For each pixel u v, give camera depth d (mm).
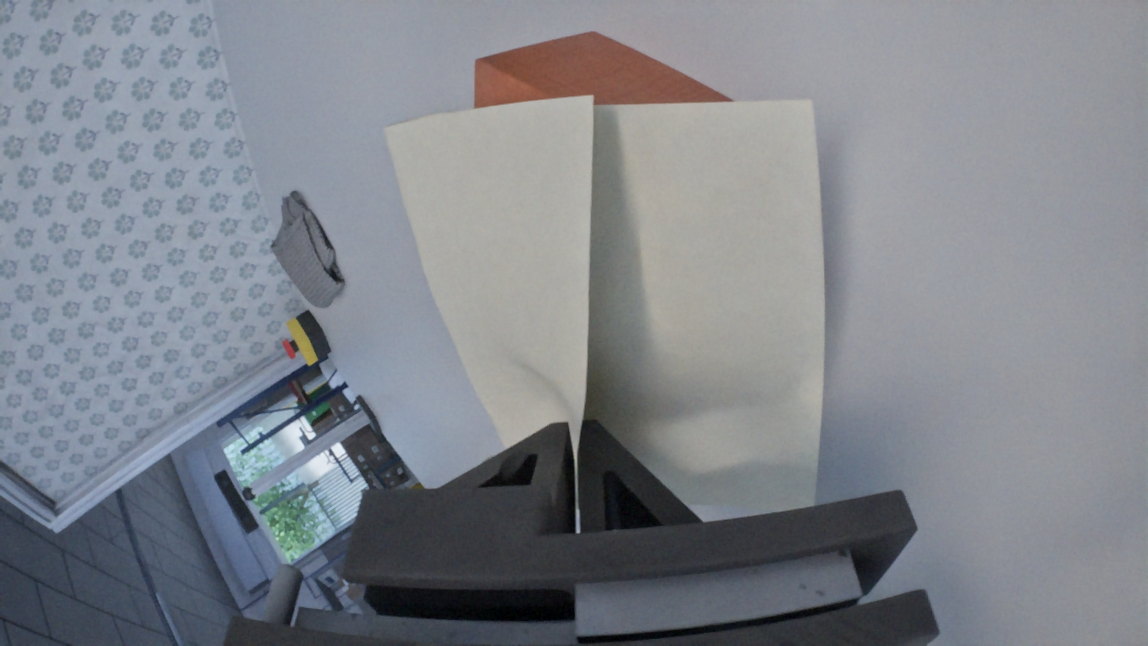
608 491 117
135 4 425
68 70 403
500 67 113
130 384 760
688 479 175
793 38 95
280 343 1010
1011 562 107
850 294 119
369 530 76
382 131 277
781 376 120
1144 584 68
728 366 122
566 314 102
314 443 886
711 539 69
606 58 122
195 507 8530
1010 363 90
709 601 64
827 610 62
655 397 139
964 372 102
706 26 109
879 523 66
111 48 437
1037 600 101
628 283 115
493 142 107
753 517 71
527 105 97
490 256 119
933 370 109
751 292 101
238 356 940
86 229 554
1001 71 65
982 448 105
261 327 947
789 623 58
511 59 116
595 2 128
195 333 828
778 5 93
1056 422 85
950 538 123
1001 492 104
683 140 85
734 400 133
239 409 3466
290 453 11999
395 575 70
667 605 65
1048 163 66
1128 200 55
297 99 378
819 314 100
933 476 121
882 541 66
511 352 139
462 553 72
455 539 74
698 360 123
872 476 139
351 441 7011
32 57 346
